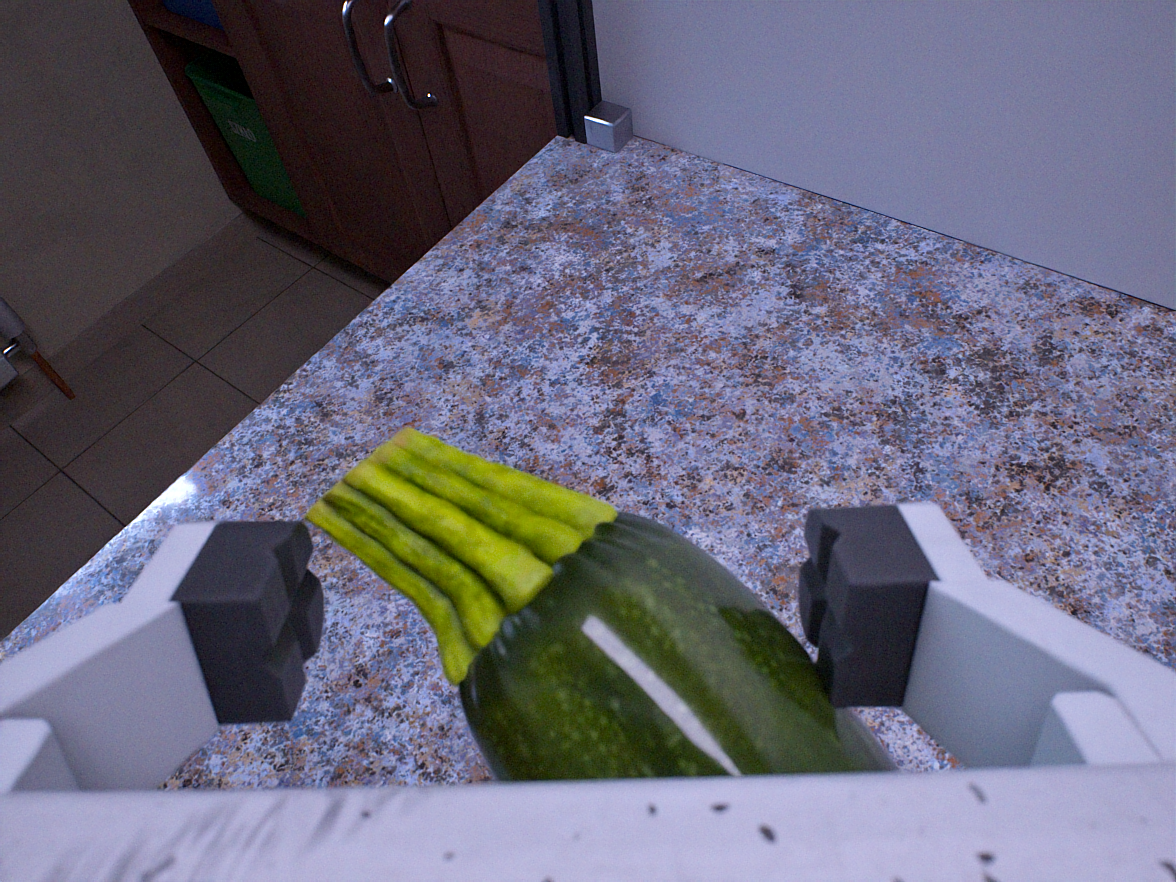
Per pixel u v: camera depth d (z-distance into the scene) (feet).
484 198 3.985
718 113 2.160
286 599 0.319
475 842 0.176
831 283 1.968
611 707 0.293
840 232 2.065
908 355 1.820
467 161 3.827
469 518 0.338
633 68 2.218
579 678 0.297
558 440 1.784
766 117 2.085
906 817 0.179
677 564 0.327
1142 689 0.240
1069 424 1.676
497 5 3.048
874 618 0.301
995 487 1.611
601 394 1.845
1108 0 1.489
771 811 0.182
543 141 3.412
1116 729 0.228
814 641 0.349
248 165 5.485
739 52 2.001
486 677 0.316
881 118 1.907
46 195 4.912
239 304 5.714
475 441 1.806
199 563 0.311
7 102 4.543
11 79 4.509
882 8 1.734
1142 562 1.492
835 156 2.047
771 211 2.136
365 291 5.657
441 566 0.338
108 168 5.126
